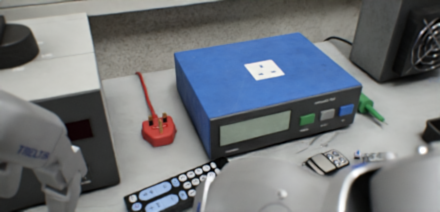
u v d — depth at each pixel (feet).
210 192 0.689
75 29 1.790
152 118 1.915
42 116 0.788
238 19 2.836
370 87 2.375
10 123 0.723
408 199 0.403
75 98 1.373
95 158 1.554
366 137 1.986
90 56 1.584
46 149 0.817
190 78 1.915
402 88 2.371
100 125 1.475
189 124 2.051
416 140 1.973
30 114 0.756
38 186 1.530
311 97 1.800
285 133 1.873
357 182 0.561
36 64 1.524
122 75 2.747
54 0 2.156
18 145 0.747
